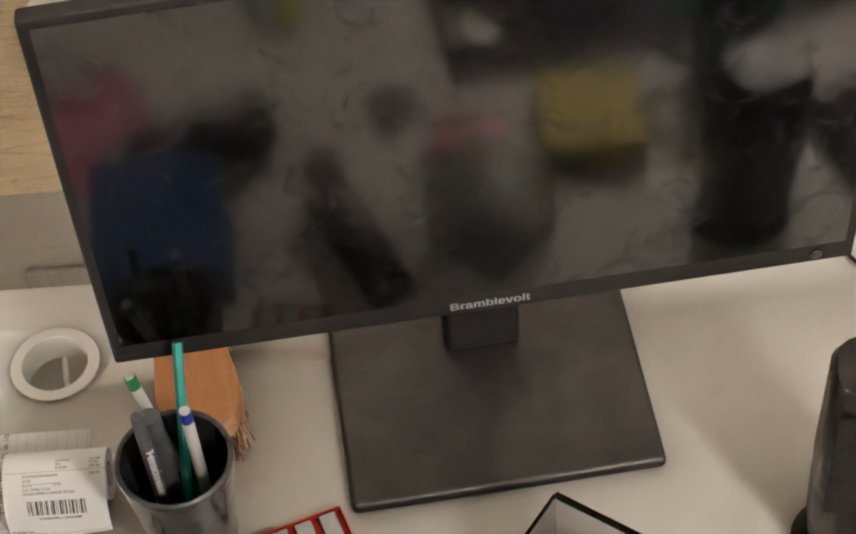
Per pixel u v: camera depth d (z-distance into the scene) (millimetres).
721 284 1445
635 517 1303
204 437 1275
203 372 1349
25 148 1504
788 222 1253
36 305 1469
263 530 1312
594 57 1106
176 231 1169
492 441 1340
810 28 1113
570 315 1417
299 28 1054
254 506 1327
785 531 1286
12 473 1308
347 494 1330
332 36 1062
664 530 1294
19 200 1920
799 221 1254
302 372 1408
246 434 1355
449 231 1208
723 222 1242
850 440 1150
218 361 1355
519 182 1182
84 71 1053
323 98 1099
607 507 1310
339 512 1315
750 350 1399
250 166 1134
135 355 1258
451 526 1306
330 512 1313
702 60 1121
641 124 1157
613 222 1225
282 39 1058
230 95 1086
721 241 1257
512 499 1319
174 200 1147
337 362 1398
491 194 1186
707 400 1369
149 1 1022
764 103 1159
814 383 1374
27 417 1392
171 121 1095
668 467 1330
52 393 1404
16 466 1312
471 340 1389
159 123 1094
